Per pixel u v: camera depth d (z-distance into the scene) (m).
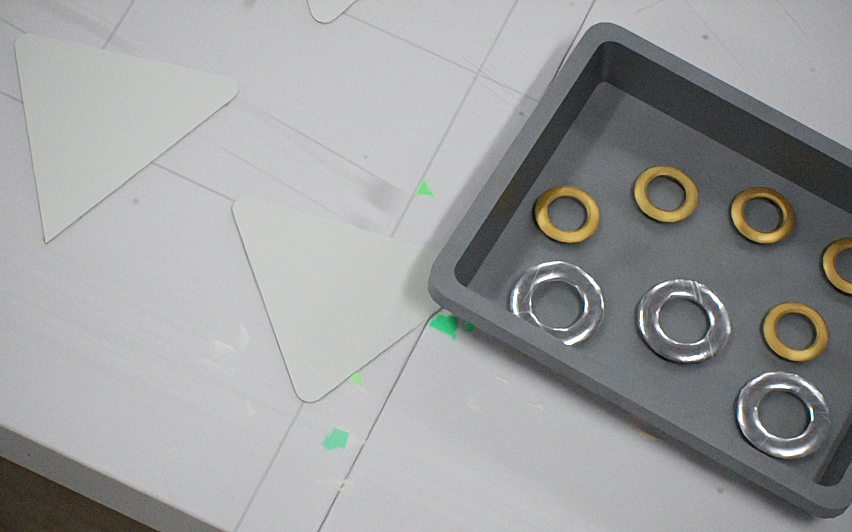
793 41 0.748
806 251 0.712
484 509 0.666
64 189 0.695
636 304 0.697
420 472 0.669
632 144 0.721
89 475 0.664
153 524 0.674
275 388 0.676
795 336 0.698
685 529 0.670
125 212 0.695
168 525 0.670
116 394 0.669
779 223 0.715
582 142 0.719
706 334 0.695
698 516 0.672
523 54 0.735
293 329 0.683
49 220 0.690
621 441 0.680
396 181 0.710
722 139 0.723
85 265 0.686
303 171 0.708
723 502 0.675
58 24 0.721
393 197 0.707
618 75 0.726
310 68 0.724
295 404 0.674
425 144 0.717
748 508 0.675
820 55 0.747
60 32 0.720
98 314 0.680
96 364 0.673
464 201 0.709
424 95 0.724
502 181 0.692
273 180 0.705
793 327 0.700
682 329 0.695
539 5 0.743
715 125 0.721
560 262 0.696
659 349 0.688
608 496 0.672
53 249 0.687
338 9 0.733
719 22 0.748
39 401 0.666
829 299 0.705
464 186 0.712
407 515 0.663
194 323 0.682
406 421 0.676
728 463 0.666
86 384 0.670
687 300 0.700
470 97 0.726
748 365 0.692
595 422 0.682
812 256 0.711
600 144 0.720
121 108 0.710
